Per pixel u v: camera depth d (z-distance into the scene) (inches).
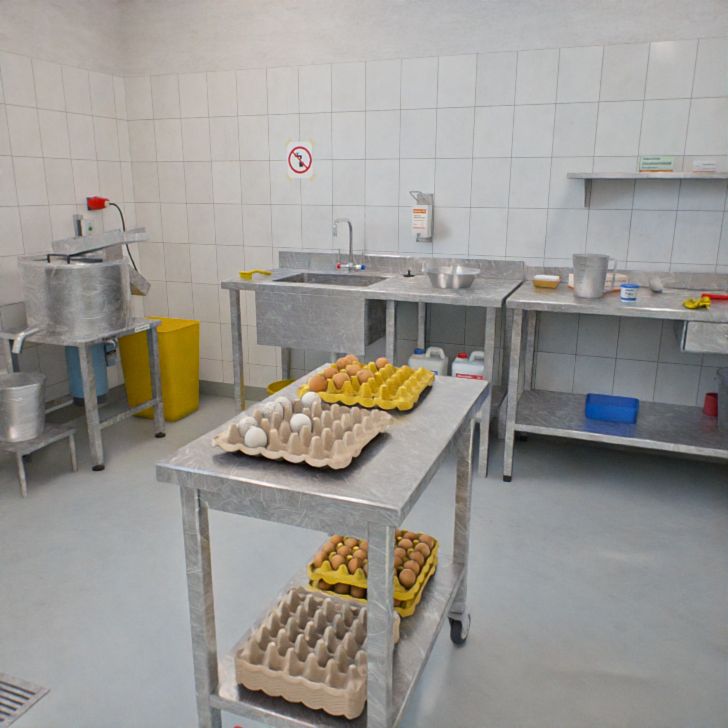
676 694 71.69
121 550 99.57
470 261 139.27
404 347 150.39
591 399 126.99
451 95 133.16
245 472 48.27
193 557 52.42
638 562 96.88
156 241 167.90
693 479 124.49
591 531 105.56
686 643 79.71
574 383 138.45
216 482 48.14
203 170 157.94
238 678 55.90
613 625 82.94
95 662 76.18
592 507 113.47
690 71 117.43
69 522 107.78
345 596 67.22
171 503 114.35
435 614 66.15
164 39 153.17
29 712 68.92
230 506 50.25
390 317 123.64
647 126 121.96
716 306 107.33
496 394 136.29
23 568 94.80
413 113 136.77
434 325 146.49
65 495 117.16
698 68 116.88
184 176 160.25
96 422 125.32
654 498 116.83
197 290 167.05
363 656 55.04
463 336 144.69
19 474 115.01
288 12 141.05
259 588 90.30
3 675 73.96
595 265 113.09
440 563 75.11
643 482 123.15
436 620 65.24
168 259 167.93
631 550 100.08
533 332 135.80
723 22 113.93
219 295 165.03
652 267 127.53
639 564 96.37
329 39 139.29
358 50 137.67
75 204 149.50
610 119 123.88
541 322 137.81
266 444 50.91
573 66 123.94
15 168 133.98
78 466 129.26
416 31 132.57
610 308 107.58
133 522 107.86
